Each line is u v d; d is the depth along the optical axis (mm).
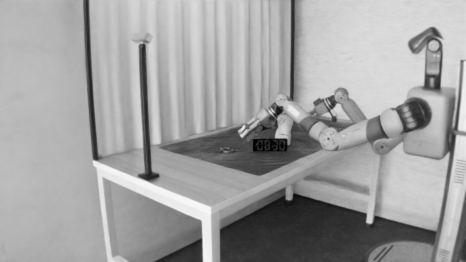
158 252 2099
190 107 2088
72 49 1560
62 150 1592
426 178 2323
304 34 2768
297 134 2095
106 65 1648
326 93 2733
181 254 2186
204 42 2083
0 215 1409
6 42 1342
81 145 1660
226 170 1506
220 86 2242
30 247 1522
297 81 2882
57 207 1604
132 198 1916
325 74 2711
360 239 2312
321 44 2689
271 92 2634
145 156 1409
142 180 1393
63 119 1577
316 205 2859
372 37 2421
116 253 1735
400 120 1258
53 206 1588
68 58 1553
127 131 1795
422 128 1322
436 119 1281
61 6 1488
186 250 2232
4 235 1428
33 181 1505
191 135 2170
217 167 1544
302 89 2864
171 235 2159
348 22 2517
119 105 1719
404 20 2252
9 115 1394
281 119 1828
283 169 1511
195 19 2001
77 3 1540
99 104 1659
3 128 1382
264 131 2172
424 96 1301
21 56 1397
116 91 1699
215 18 2122
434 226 2323
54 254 1613
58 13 1484
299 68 2850
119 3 1644
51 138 1546
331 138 1465
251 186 1333
